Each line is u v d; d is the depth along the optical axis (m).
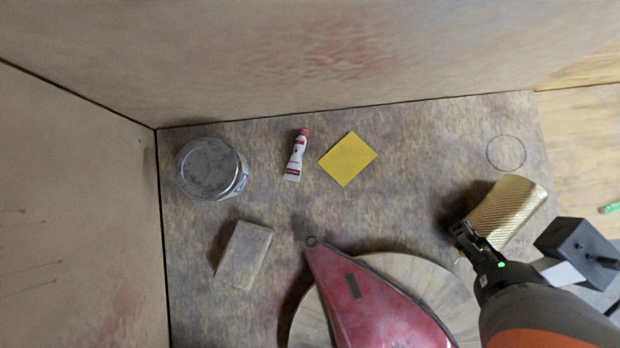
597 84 0.588
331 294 0.438
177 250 0.503
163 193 0.514
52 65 0.282
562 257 0.304
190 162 0.454
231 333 0.487
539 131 0.521
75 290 0.309
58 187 0.304
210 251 0.502
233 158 0.451
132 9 0.219
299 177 0.503
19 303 0.249
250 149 0.521
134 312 0.403
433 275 0.467
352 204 0.509
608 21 0.314
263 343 0.485
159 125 0.509
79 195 0.331
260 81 0.374
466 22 0.287
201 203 0.512
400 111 0.527
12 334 0.239
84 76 0.310
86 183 0.345
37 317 0.263
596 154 0.565
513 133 0.521
